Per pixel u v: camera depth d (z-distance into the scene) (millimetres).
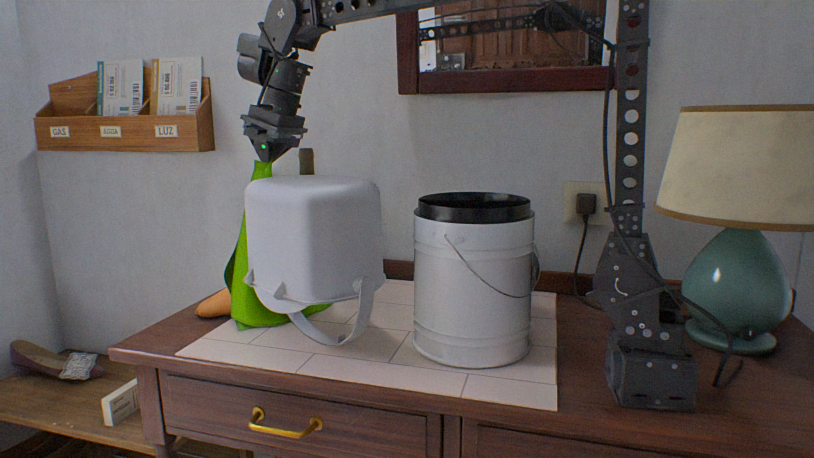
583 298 998
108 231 1361
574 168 993
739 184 669
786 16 847
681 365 595
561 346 789
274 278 720
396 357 751
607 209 621
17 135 1329
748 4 860
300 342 804
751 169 660
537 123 996
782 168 646
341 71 1089
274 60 751
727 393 647
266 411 759
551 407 617
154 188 1290
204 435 813
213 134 1205
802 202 644
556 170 1003
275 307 738
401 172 1095
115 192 1328
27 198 1364
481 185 1051
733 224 672
